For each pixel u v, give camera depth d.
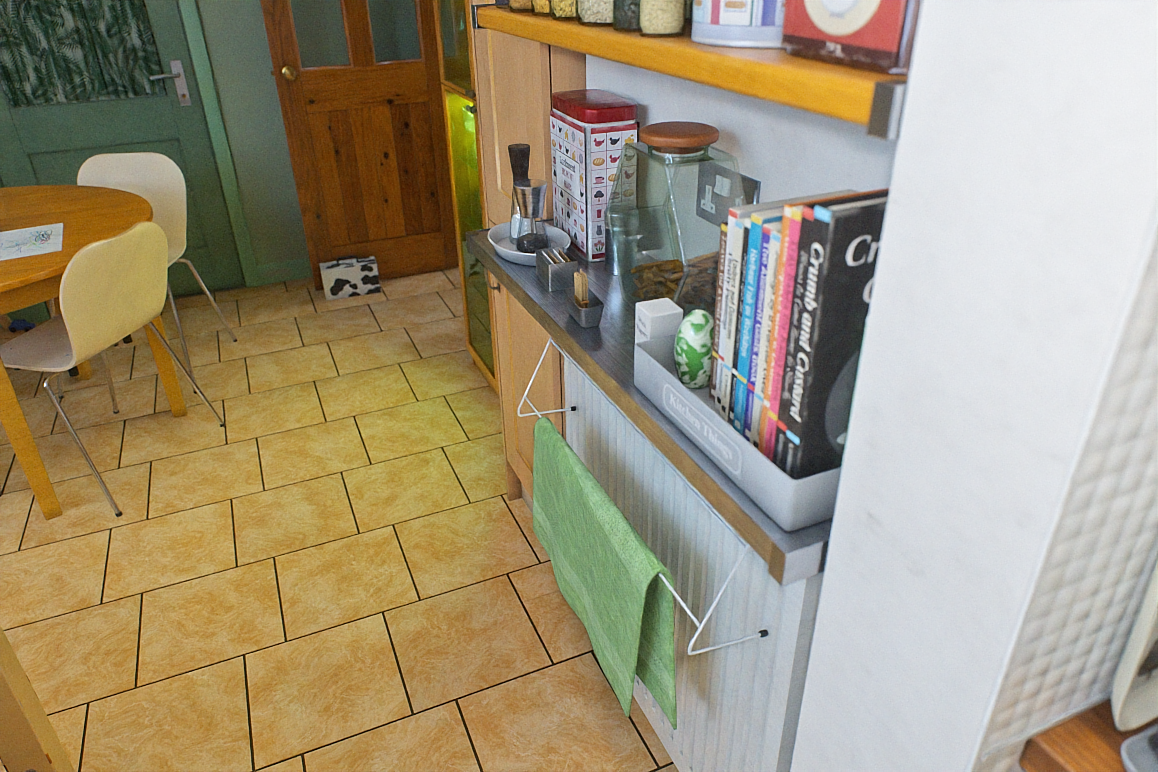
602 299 1.216
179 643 1.915
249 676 1.823
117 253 2.185
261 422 2.799
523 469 2.143
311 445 2.662
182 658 1.874
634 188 1.318
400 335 3.394
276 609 2.005
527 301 1.251
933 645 0.614
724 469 0.811
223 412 2.869
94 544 2.244
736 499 0.777
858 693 0.719
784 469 0.735
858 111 0.562
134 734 1.695
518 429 2.131
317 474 2.515
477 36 1.730
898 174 0.548
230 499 2.414
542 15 1.117
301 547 2.211
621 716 1.704
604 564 1.191
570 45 0.986
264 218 3.819
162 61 3.379
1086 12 0.409
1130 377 0.452
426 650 1.877
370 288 3.794
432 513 2.330
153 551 2.211
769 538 0.728
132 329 2.387
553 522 1.405
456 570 2.114
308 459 2.589
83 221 2.451
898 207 0.554
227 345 3.350
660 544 1.299
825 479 0.717
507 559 2.146
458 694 1.764
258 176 3.726
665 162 1.270
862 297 0.655
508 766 1.608
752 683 1.103
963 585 0.572
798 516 0.725
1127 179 0.407
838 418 0.709
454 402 2.887
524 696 1.755
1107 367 0.439
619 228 1.259
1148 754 0.599
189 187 3.643
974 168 0.490
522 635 1.910
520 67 1.548
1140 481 0.512
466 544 2.204
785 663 1.000
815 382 0.677
